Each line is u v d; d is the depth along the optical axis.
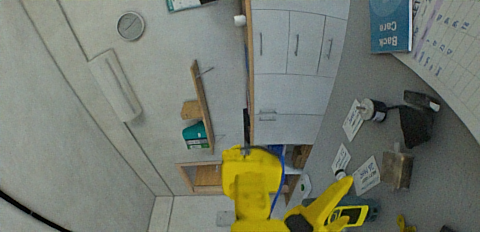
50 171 1.429
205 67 1.486
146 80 1.601
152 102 1.865
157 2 0.878
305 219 0.172
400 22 0.075
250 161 0.166
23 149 1.057
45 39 0.860
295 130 1.584
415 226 0.146
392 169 0.174
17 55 0.653
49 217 1.412
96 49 1.185
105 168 2.373
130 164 2.980
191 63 1.448
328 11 0.595
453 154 0.077
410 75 0.111
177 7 0.937
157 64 1.444
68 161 1.682
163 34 1.166
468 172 0.059
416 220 0.145
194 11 0.984
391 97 0.165
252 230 0.094
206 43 1.261
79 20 0.840
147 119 2.096
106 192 2.404
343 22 0.625
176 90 1.730
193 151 2.634
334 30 0.702
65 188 1.653
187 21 1.067
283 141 1.735
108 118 2.045
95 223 2.148
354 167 0.311
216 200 3.729
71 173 1.740
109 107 1.846
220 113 1.996
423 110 0.100
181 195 3.925
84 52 1.177
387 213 0.211
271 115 1.468
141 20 0.993
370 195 0.260
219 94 1.764
